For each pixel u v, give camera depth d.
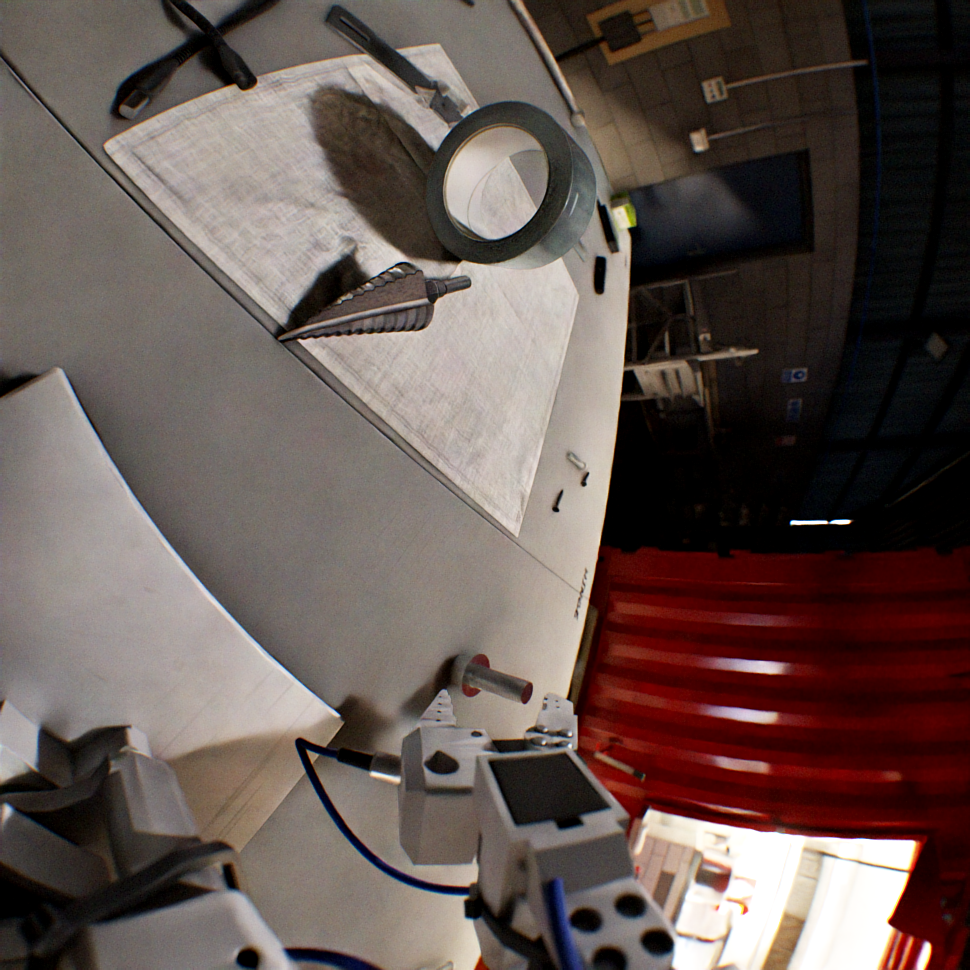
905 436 3.328
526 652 0.306
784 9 0.911
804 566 1.668
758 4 0.960
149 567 0.086
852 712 1.103
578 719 1.902
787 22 0.970
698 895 0.924
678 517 5.832
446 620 0.224
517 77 0.382
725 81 1.469
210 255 0.114
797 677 1.397
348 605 0.166
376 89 0.180
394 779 0.101
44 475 0.061
